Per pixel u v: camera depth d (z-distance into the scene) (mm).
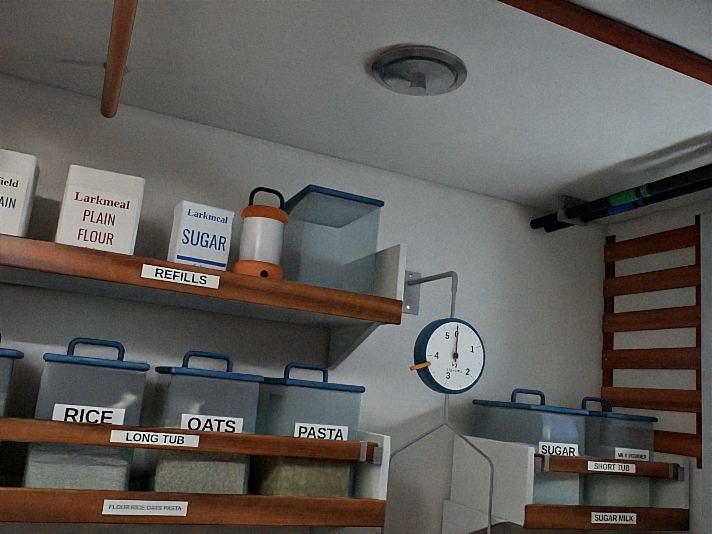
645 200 1390
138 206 1080
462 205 1589
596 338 1706
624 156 1299
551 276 1673
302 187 1421
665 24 858
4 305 1153
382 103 1171
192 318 1285
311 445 1075
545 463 1262
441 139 1304
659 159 1296
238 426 1063
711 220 1419
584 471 1299
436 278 1372
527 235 1659
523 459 1253
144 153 1291
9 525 1110
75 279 1023
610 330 1687
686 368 1462
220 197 1342
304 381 1117
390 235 1495
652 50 900
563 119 1163
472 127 1234
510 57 976
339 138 1351
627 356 1621
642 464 1363
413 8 878
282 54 1033
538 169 1414
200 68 1107
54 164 1220
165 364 1251
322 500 1062
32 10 977
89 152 1249
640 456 1409
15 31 1045
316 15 917
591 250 1742
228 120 1315
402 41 961
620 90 1041
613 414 1389
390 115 1217
